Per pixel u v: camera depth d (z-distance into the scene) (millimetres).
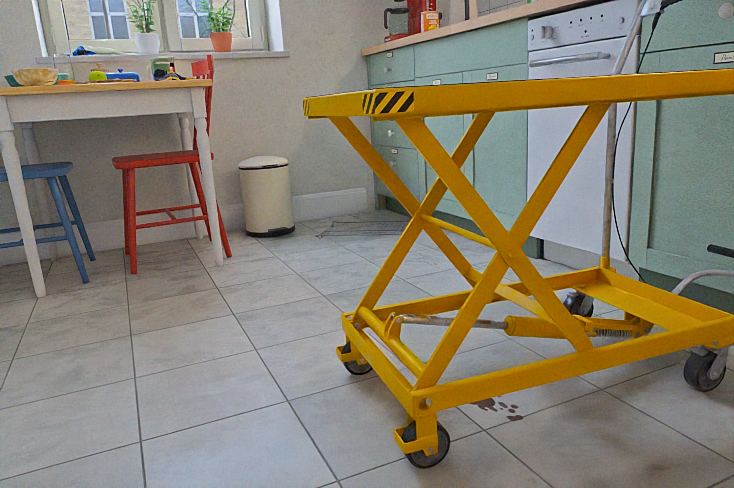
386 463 976
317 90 2988
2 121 1867
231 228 2929
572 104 885
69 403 1254
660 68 1458
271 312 1733
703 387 1126
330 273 2094
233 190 2910
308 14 2887
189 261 2391
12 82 2230
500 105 818
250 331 1595
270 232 2680
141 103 2042
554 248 2047
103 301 1939
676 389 1153
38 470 1019
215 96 2779
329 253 2376
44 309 1895
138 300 1926
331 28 2951
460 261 1329
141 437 1103
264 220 2719
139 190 2721
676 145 1459
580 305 1483
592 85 862
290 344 1491
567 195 1829
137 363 1435
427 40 2444
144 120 2668
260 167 2657
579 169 1763
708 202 1404
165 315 1766
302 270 2155
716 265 1403
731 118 1319
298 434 1079
